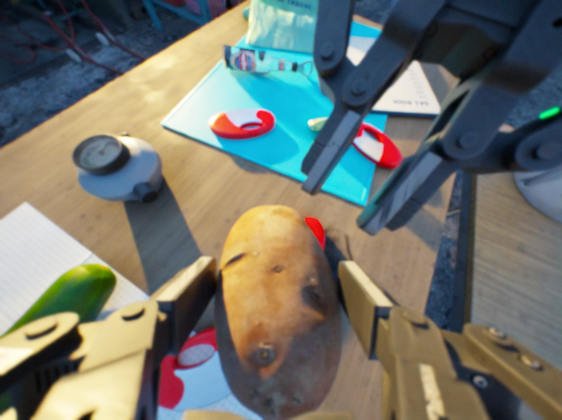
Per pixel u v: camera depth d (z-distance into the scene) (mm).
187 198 209
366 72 63
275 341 67
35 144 219
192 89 277
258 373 65
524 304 363
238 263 88
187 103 263
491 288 369
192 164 227
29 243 177
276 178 229
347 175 238
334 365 72
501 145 57
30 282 165
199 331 162
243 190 219
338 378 157
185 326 66
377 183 240
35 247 176
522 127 65
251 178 226
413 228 219
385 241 209
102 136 165
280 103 279
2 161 207
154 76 281
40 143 220
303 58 329
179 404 136
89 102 251
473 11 53
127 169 166
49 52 1621
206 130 247
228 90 280
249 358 67
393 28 57
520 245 413
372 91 63
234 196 215
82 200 198
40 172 206
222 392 141
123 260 179
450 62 68
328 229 208
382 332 57
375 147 249
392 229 71
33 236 180
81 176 161
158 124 246
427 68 354
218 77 290
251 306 73
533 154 51
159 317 56
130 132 237
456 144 57
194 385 141
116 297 166
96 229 188
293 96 288
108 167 154
